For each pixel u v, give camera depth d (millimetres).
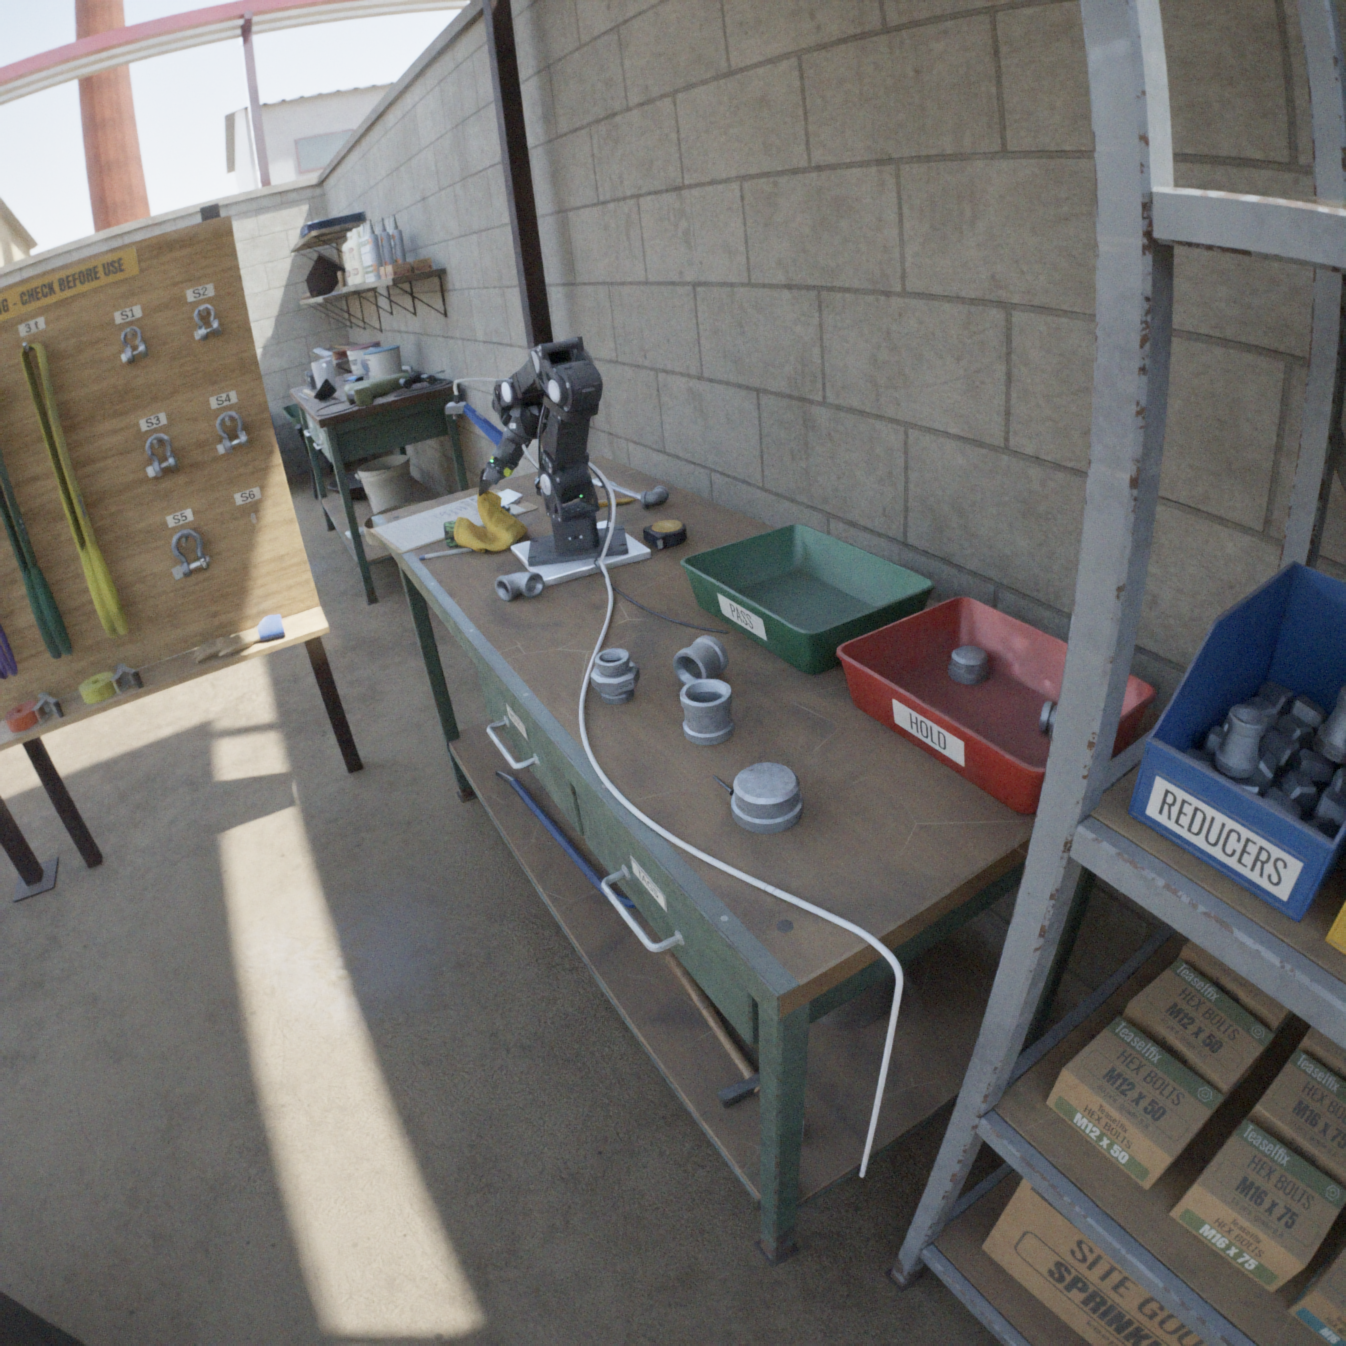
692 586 1247
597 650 1166
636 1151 1285
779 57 1147
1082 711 476
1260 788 480
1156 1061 639
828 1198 1159
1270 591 516
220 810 2282
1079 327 900
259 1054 1498
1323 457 577
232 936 1814
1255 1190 487
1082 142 776
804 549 1330
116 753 2628
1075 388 941
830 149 1149
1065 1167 628
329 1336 962
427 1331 985
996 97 849
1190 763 445
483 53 2124
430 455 4340
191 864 2065
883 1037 1227
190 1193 1186
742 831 813
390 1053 1505
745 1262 1075
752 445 1655
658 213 1647
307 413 3477
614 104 1628
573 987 1637
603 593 1350
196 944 1790
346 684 2903
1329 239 242
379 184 3697
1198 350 762
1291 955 370
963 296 1048
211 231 1631
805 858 768
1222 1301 450
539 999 1615
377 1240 1134
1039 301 938
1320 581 513
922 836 772
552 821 1818
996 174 909
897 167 1050
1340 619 504
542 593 1377
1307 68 422
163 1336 908
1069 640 471
